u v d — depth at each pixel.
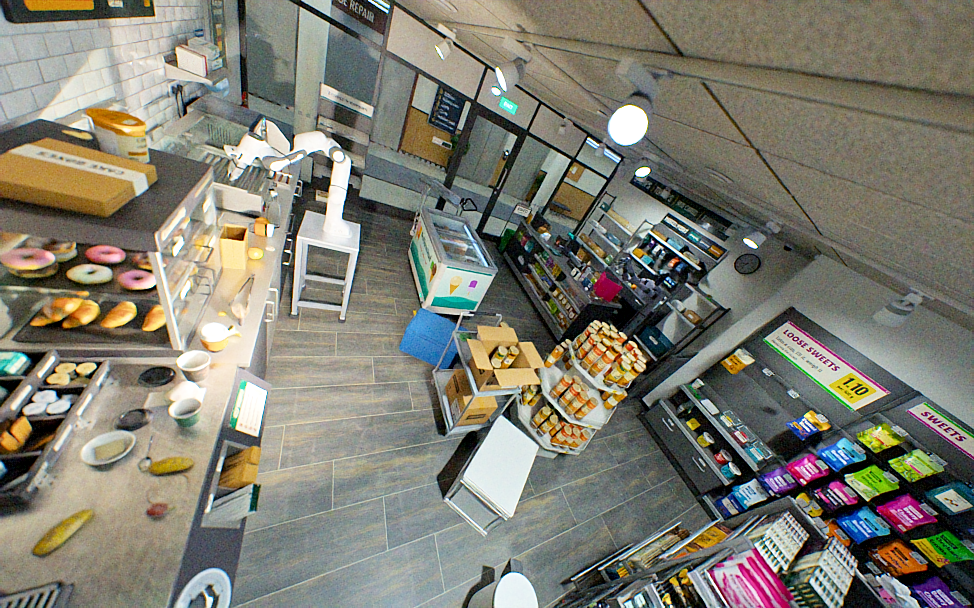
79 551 0.761
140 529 0.830
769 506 1.606
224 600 0.895
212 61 2.034
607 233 6.258
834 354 2.684
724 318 4.354
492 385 2.046
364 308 3.136
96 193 0.832
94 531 0.794
